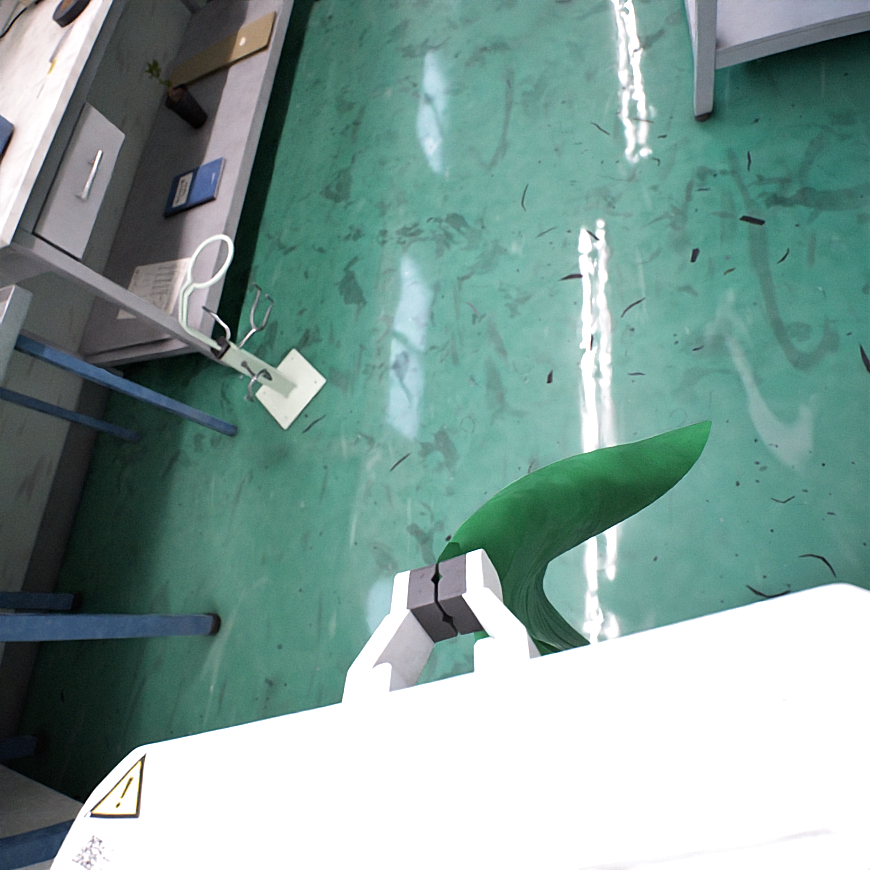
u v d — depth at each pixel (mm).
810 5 1104
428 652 158
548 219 1455
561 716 101
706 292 1201
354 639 1292
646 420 1166
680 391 1155
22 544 1765
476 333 1434
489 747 102
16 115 1350
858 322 1047
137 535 1747
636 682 99
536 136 1573
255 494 1583
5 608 1552
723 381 1123
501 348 1385
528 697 106
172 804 123
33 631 1043
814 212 1154
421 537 1306
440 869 89
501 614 136
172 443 1822
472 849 89
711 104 1299
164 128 2215
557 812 88
